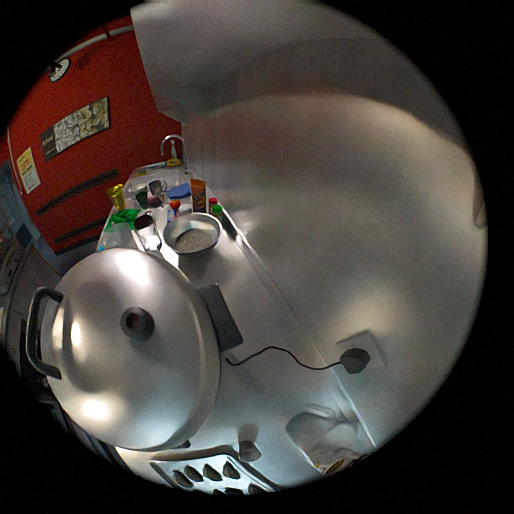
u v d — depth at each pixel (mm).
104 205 1432
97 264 145
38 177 495
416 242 65
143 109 934
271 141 236
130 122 966
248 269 470
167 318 118
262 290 416
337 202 160
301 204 226
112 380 53
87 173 1035
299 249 259
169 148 1422
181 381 78
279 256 327
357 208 134
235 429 127
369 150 92
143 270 154
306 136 164
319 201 189
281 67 118
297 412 151
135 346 86
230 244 547
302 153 186
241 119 293
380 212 105
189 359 95
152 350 90
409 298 71
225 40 74
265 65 138
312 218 212
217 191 629
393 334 83
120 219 576
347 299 169
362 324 139
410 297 70
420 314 50
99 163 1065
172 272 165
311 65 78
